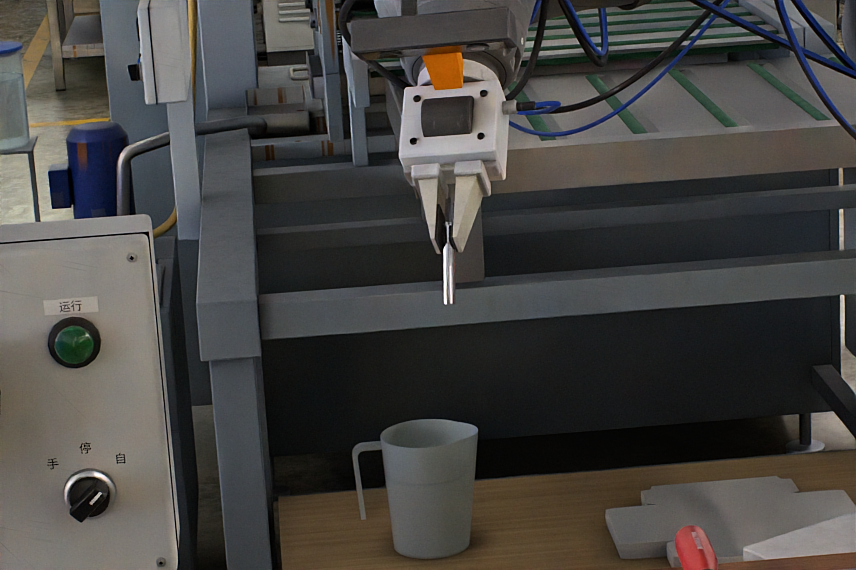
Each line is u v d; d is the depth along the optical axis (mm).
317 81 4108
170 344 3787
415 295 3081
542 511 3847
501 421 4586
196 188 3621
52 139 8326
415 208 4460
